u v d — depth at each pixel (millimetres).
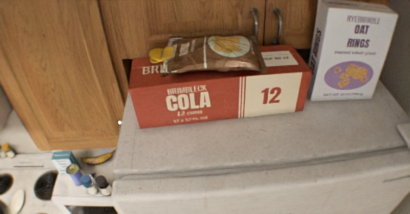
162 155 632
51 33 701
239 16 734
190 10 708
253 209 620
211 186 571
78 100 878
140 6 684
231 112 697
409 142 611
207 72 642
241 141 657
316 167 595
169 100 645
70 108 898
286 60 676
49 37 708
